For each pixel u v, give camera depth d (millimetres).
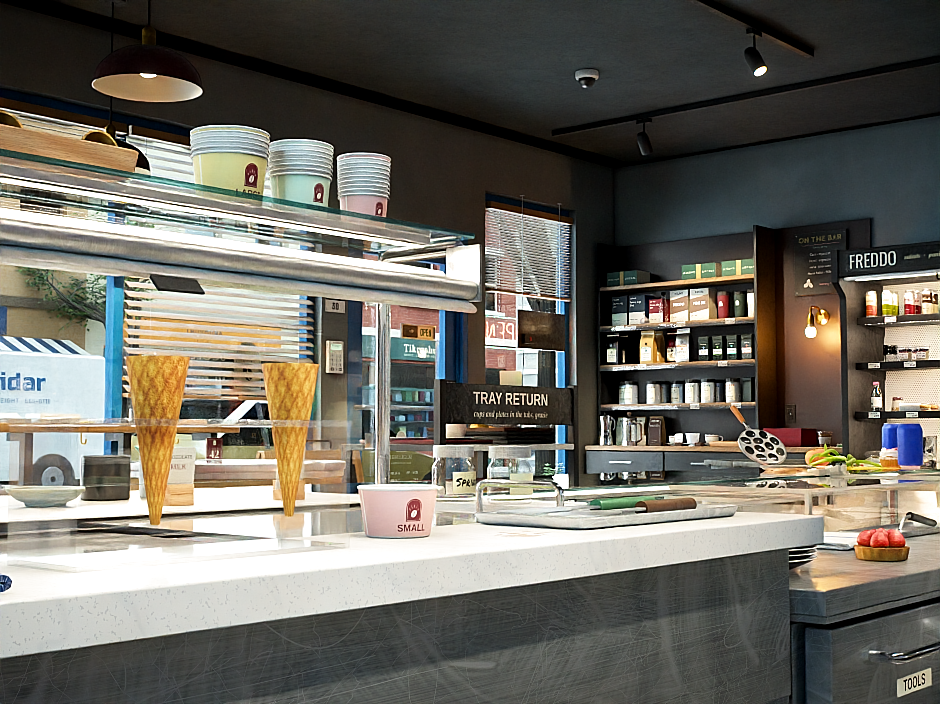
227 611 826
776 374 7981
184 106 6164
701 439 8308
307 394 1046
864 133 7694
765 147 8123
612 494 2275
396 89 6848
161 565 906
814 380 7813
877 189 7623
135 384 945
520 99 7052
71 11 5586
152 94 4220
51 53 5638
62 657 767
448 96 6990
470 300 1761
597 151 8350
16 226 1241
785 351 7949
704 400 8066
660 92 6905
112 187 1384
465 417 4416
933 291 7078
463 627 1036
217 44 6058
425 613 1004
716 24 5758
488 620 1060
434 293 1696
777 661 1425
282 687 893
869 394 7257
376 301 1605
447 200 7563
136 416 949
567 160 8474
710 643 1320
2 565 906
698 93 6925
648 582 1240
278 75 6582
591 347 8590
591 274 8624
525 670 1093
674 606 1272
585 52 6182
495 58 6281
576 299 8485
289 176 1642
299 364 1038
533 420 4698
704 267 8145
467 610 1041
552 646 1123
